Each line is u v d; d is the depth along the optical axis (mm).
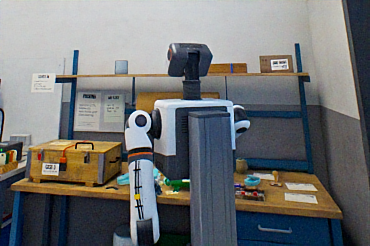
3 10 2807
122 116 2292
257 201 1492
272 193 1594
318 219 1408
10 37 2719
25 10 2751
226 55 2247
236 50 2239
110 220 2158
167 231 2058
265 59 1944
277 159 1985
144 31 2440
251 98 2137
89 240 2158
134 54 2413
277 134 2045
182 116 1142
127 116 2308
